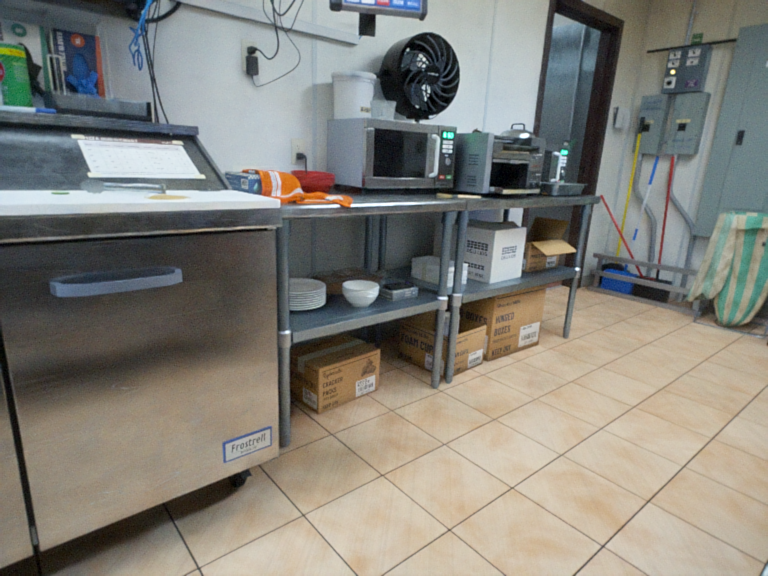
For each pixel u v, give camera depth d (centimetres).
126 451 113.7
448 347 224.1
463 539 135.6
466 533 137.7
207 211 110.8
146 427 115.4
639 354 277.6
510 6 285.2
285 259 154.6
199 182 141.1
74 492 108.4
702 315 359.6
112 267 102.5
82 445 107.1
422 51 237.1
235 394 128.9
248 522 138.0
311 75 213.7
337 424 190.0
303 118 216.0
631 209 419.7
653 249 404.5
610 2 351.3
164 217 105.0
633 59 391.9
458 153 226.3
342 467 164.1
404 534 136.2
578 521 144.7
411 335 246.4
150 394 114.2
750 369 264.3
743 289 322.0
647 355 276.7
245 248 120.9
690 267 391.3
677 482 165.3
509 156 224.7
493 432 189.8
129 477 115.7
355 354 206.6
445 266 206.6
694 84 363.6
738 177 346.9
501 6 280.3
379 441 180.0
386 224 250.0
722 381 247.2
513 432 190.5
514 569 126.5
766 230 307.0
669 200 396.1
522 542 135.6
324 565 124.9
